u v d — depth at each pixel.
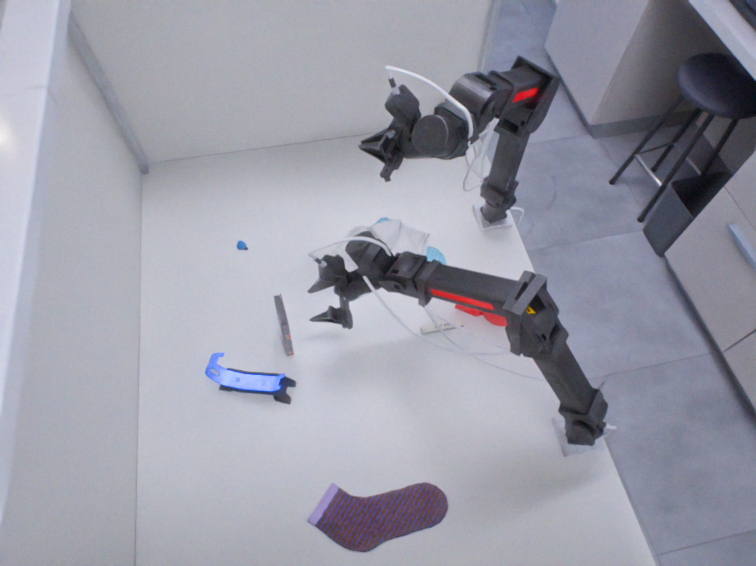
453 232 1.392
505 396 1.173
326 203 1.431
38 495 0.727
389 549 1.018
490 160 2.572
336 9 1.215
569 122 2.712
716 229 1.899
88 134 1.128
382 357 1.213
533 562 1.012
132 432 1.091
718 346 2.080
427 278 0.946
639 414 1.962
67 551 0.776
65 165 0.989
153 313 1.257
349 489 1.070
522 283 0.858
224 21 1.186
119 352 1.094
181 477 1.075
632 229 2.382
